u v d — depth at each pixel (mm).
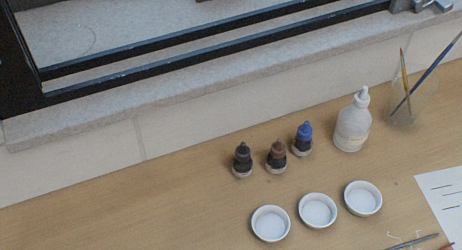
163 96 545
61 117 526
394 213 607
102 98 543
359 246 580
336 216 589
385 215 606
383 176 641
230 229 595
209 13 633
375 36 612
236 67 572
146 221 602
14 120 523
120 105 536
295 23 596
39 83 545
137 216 606
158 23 621
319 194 607
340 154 663
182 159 658
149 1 649
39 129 516
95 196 624
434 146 671
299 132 628
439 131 687
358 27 615
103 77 540
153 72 557
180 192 627
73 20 625
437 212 608
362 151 666
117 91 549
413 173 644
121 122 582
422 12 633
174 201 619
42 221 602
